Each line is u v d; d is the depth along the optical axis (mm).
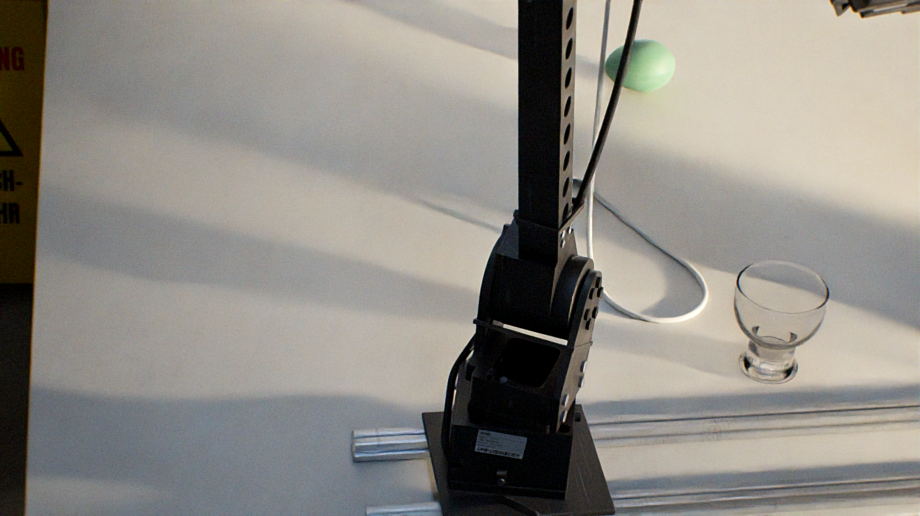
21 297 3051
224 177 1948
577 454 1598
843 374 1764
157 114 2038
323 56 2171
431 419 1619
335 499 1568
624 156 2046
